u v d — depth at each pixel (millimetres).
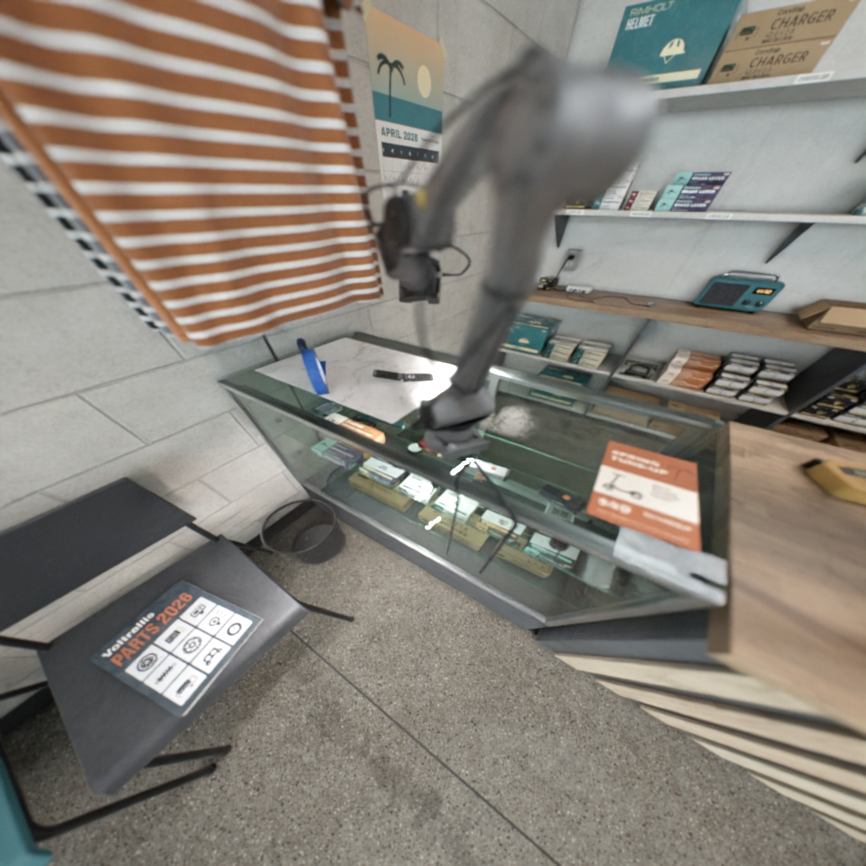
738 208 1200
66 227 387
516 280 245
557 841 692
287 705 872
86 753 532
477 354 334
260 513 1159
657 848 685
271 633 683
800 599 363
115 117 290
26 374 506
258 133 371
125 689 603
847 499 480
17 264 443
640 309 1368
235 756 792
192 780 717
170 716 570
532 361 2211
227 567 804
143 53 282
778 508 470
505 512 445
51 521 582
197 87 318
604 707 874
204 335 446
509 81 173
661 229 1356
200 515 942
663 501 444
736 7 805
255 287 467
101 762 524
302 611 728
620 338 1782
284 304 523
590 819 717
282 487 1179
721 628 349
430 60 752
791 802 739
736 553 409
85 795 739
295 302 534
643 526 410
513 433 571
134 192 327
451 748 807
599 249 1524
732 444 592
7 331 467
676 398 1870
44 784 752
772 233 1202
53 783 754
